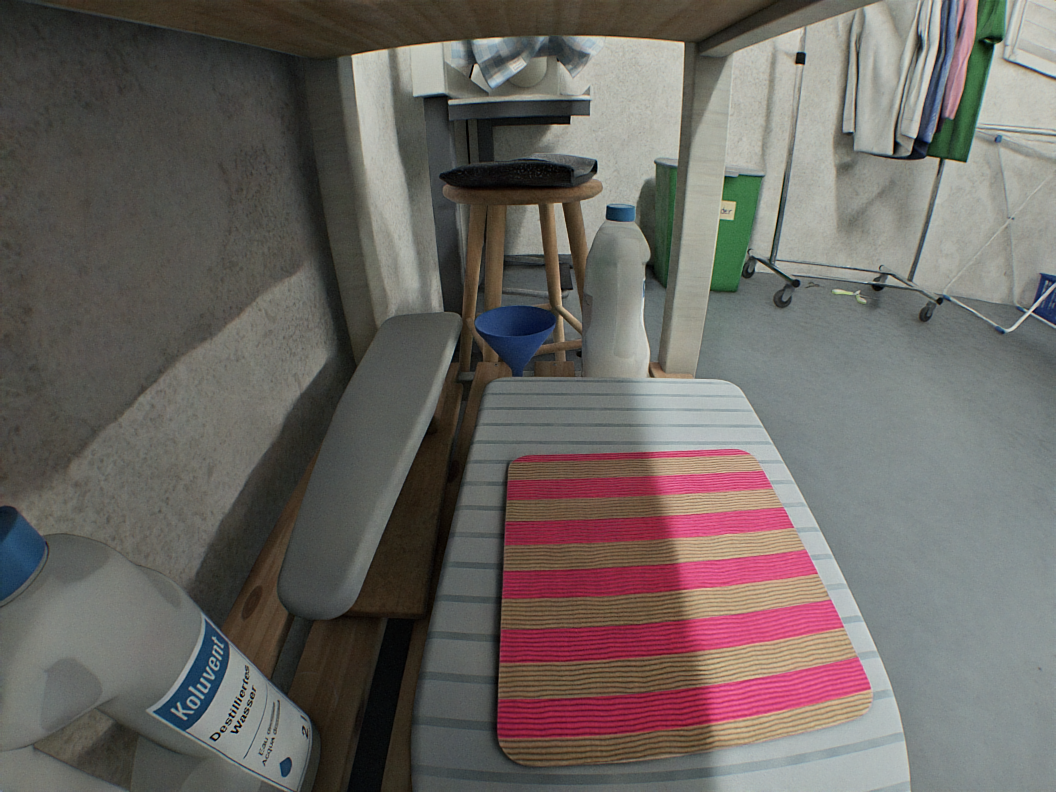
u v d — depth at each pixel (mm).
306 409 604
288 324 550
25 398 195
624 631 275
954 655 472
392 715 482
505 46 705
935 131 1136
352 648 350
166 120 286
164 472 329
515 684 248
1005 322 1650
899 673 471
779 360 1218
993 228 1684
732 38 348
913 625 526
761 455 420
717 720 221
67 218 214
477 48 724
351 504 337
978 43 915
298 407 582
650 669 252
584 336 632
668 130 1633
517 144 1698
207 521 385
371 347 567
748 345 1296
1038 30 1089
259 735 202
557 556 329
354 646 351
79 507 238
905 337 1399
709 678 243
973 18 829
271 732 214
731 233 1548
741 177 1411
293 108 489
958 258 1813
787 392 1074
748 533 337
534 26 400
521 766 209
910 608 550
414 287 1132
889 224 1767
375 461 380
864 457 853
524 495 382
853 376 1145
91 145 219
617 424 468
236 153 397
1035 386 1113
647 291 1682
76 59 187
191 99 309
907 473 802
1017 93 1272
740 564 313
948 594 556
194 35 289
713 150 517
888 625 534
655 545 333
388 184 889
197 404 376
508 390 527
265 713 212
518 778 203
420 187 1133
